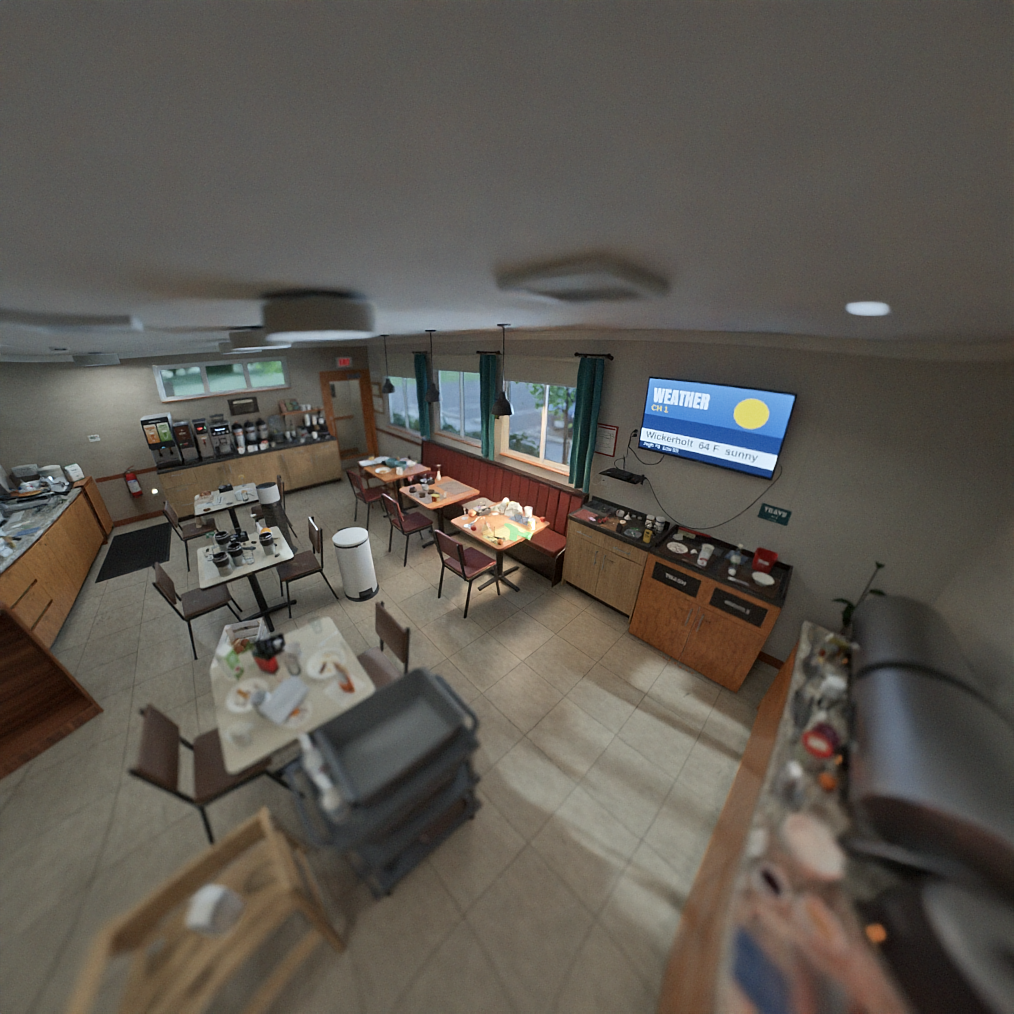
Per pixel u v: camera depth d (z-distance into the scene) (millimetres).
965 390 1465
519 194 453
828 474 2047
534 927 1256
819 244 507
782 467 2256
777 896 800
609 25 186
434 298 1439
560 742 2125
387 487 5861
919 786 786
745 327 1879
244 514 5124
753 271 734
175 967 901
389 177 396
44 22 202
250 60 209
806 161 300
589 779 1895
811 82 216
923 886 701
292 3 177
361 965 1142
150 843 1435
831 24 185
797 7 176
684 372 2595
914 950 672
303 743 1101
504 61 215
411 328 3252
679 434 2688
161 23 191
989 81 227
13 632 1797
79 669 2306
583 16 181
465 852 1536
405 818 1270
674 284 978
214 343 4049
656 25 184
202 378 4942
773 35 188
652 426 2840
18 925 1260
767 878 835
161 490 4900
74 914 1262
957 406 1498
